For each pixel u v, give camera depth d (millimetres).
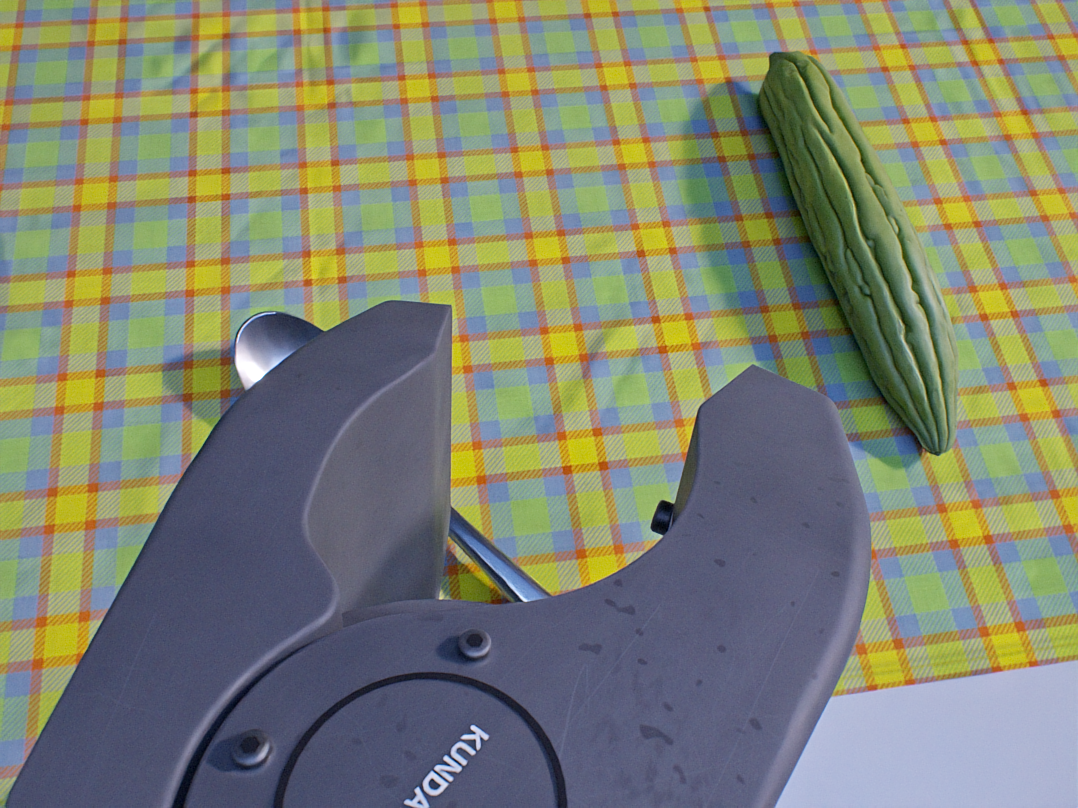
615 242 366
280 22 405
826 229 341
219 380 329
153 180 365
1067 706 299
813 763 287
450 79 397
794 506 114
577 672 90
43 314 336
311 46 401
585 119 392
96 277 344
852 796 283
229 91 387
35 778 77
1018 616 310
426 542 163
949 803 284
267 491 106
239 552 98
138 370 329
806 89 362
